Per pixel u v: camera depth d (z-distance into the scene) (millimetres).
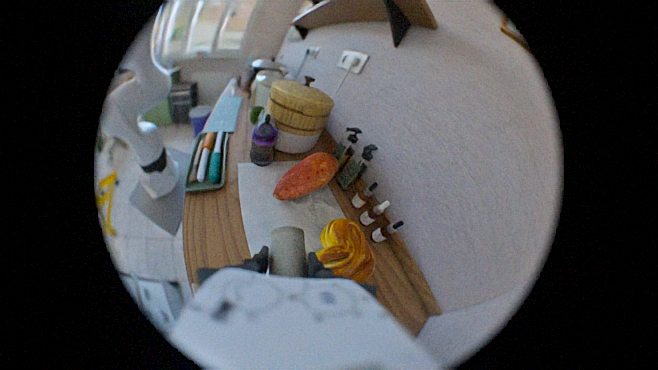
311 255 128
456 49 114
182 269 341
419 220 258
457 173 186
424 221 247
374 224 348
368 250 232
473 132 148
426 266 222
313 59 597
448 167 203
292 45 911
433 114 216
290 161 380
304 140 365
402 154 293
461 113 162
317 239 254
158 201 179
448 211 200
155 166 156
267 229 223
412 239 268
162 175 192
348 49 383
